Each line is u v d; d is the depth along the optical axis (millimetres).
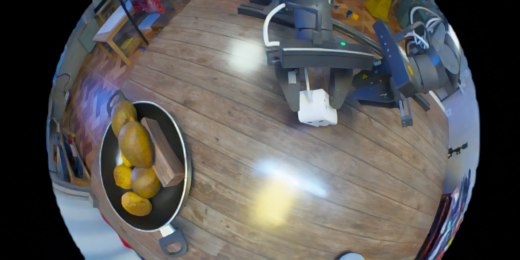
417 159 378
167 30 468
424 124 403
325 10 196
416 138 392
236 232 344
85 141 1099
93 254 106
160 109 339
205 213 352
